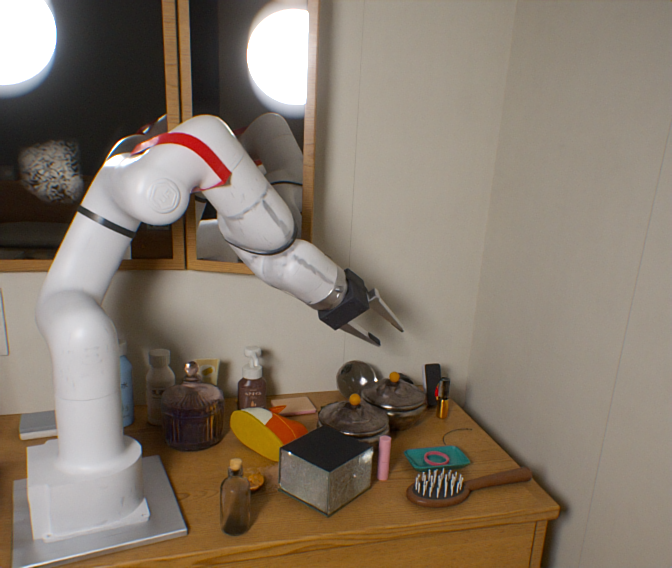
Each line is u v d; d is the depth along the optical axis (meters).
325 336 1.270
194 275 1.161
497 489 0.999
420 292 1.294
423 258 1.271
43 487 0.804
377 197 1.205
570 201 1.028
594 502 1.004
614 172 0.931
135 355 1.180
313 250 0.932
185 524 0.879
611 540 0.971
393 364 1.332
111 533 0.838
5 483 0.952
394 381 1.162
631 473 0.923
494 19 1.156
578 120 1.003
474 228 1.280
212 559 0.835
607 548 0.980
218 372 1.234
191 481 0.976
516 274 1.187
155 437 1.097
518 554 0.991
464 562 0.967
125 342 1.093
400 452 1.089
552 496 1.110
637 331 0.898
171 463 1.022
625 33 0.903
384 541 0.914
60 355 0.782
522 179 1.157
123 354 1.091
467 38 1.154
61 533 0.822
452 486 0.944
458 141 1.212
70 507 0.816
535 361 1.139
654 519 0.885
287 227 0.882
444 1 1.123
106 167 0.850
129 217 0.881
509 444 1.237
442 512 0.934
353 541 0.887
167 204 0.783
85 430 0.817
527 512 0.955
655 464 0.878
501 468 1.059
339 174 1.171
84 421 0.812
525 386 1.173
